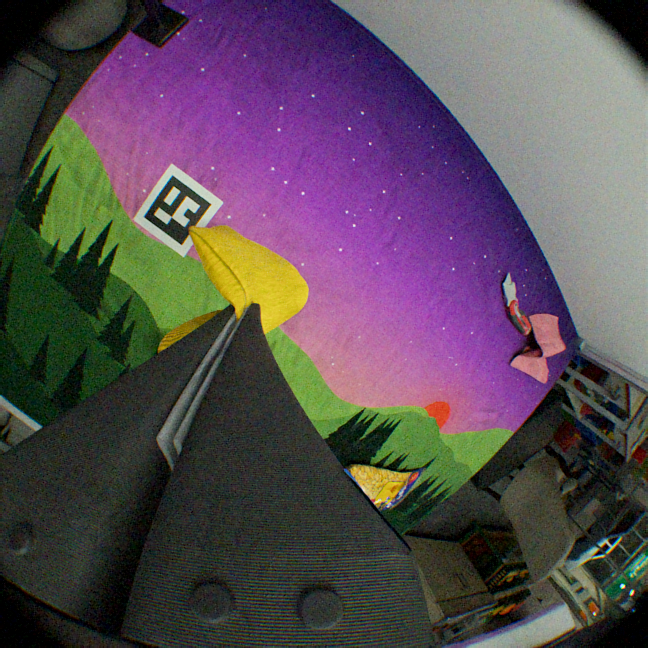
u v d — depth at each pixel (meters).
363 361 0.505
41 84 0.540
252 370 0.063
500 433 0.699
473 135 0.388
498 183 0.439
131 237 0.349
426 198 0.424
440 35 0.242
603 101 0.162
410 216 0.430
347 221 0.413
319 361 0.486
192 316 0.411
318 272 0.431
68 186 0.295
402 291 0.473
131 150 0.305
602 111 0.173
